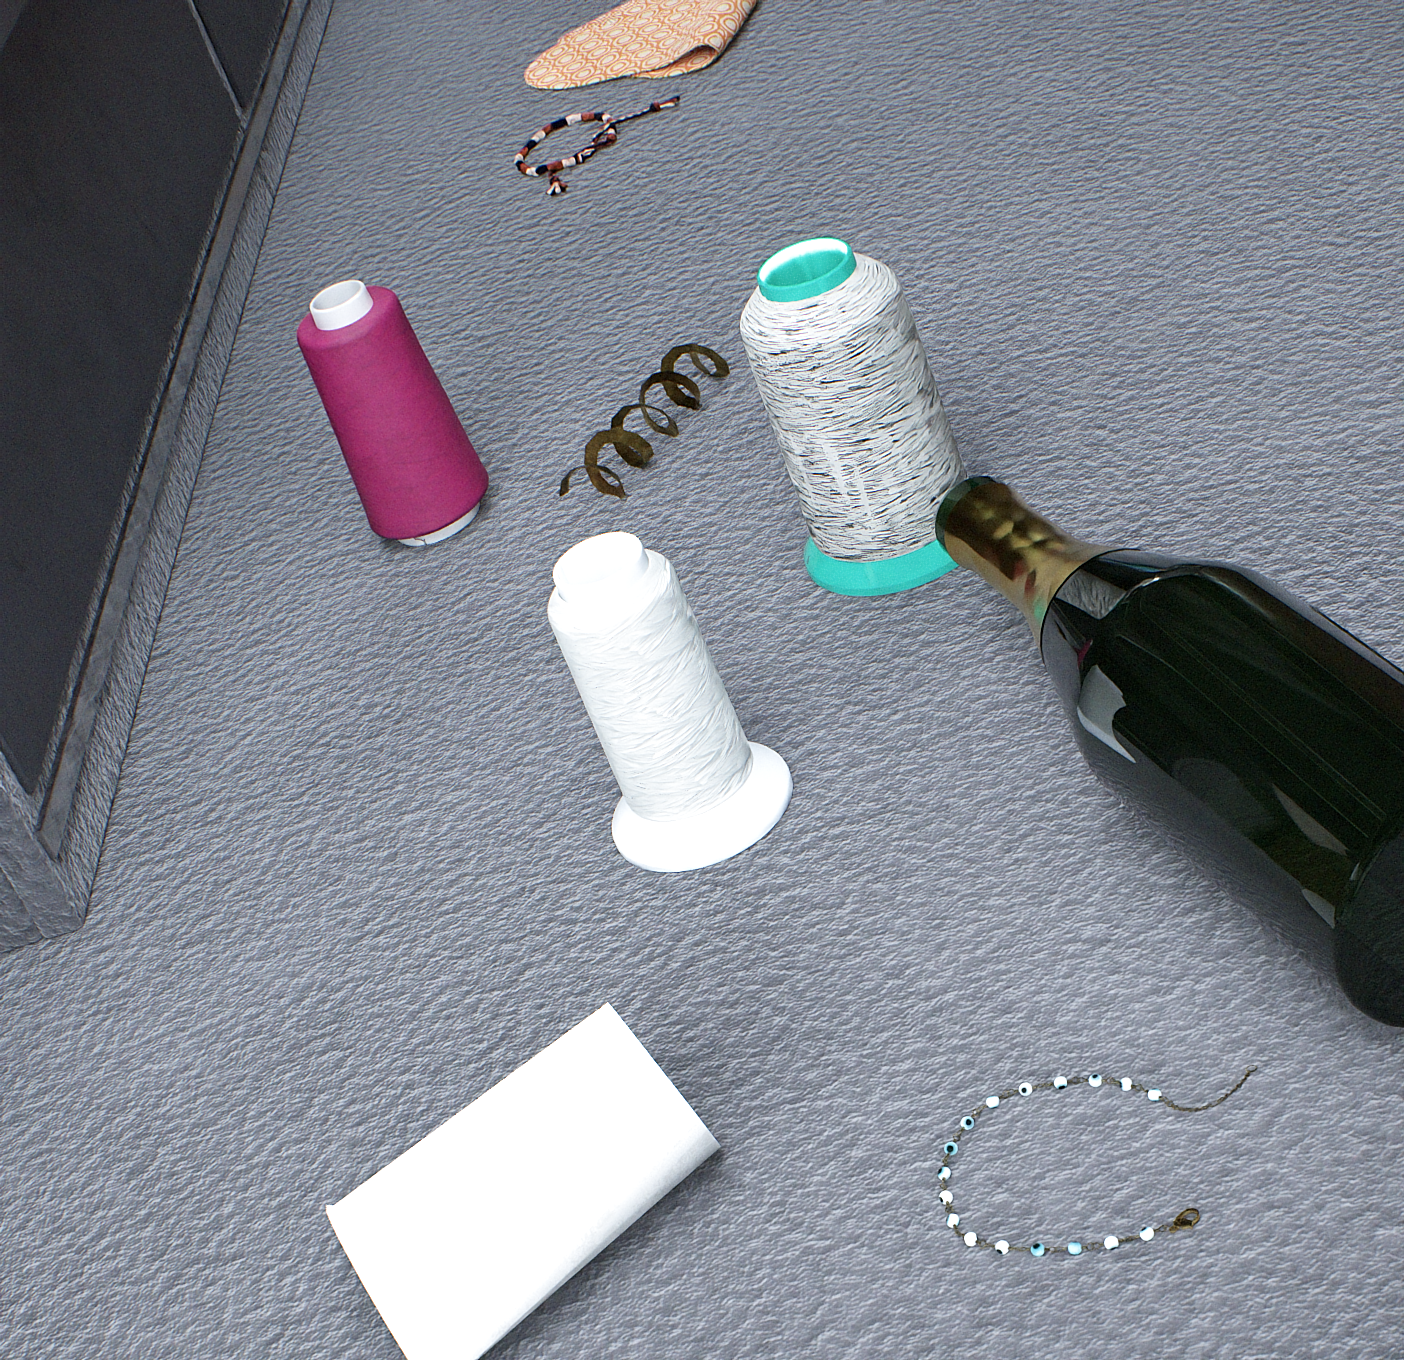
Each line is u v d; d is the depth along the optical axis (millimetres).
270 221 1541
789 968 963
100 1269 951
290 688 1177
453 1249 870
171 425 1307
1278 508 1076
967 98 1406
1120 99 1361
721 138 1450
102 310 1247
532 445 1267
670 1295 870
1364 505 1063
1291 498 1079
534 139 1508
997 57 1433
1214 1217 834
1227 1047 881
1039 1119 881
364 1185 918
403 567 1222
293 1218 942
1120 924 934
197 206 1410
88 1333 930
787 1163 897
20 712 1070
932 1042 918
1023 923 947
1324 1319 796
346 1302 907
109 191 1287
